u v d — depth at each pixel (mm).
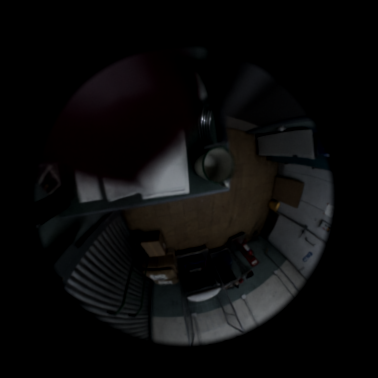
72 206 195
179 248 1398
